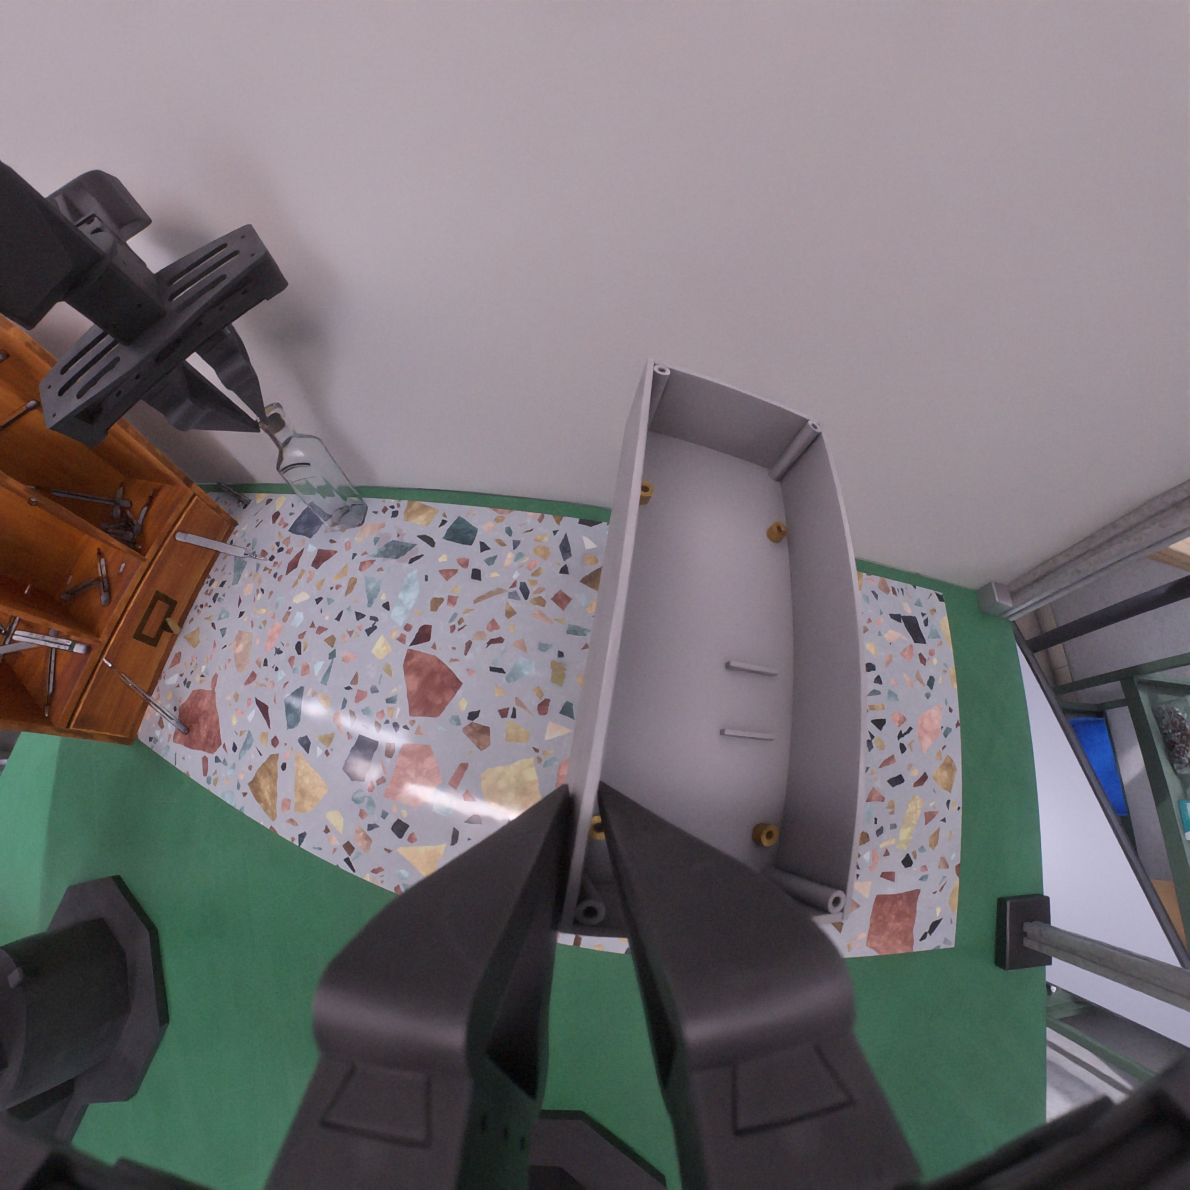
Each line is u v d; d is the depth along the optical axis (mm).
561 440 289
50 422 93
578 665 297
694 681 139
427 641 308
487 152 108
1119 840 294
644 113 89
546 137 102
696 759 129
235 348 144
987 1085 126
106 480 301
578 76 80
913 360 152
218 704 284
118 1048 134
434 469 345
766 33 59
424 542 347
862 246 113
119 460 278
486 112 93
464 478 351
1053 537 211
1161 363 87
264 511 381
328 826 245
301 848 236
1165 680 465
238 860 226
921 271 111
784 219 115
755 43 62
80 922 170
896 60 55
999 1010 149
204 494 318
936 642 290
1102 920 308
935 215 90
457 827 249
